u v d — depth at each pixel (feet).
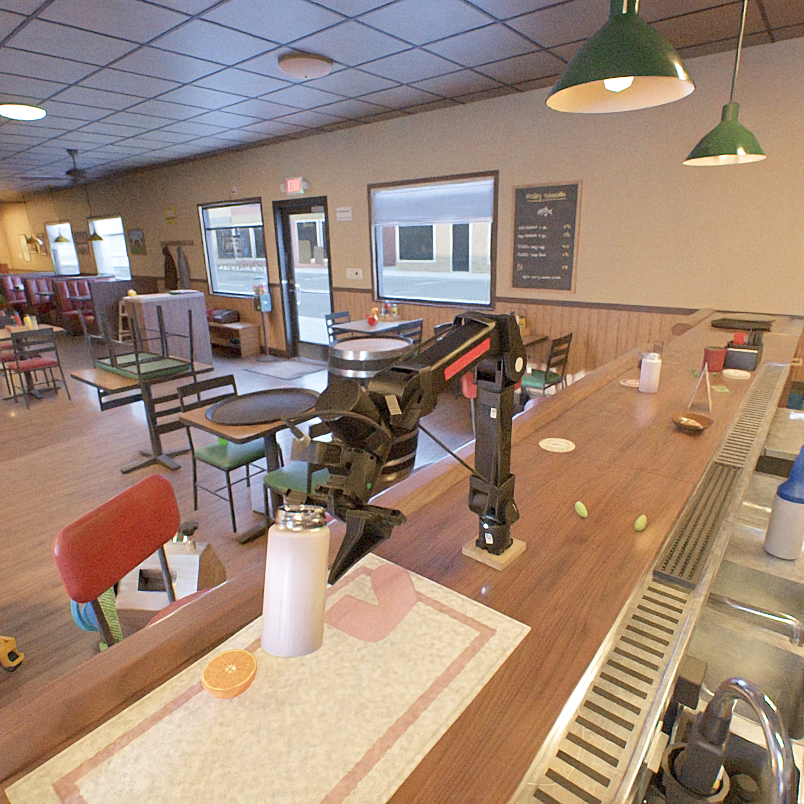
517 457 4.645
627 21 3.057
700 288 12.994
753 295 12.317
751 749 3.061
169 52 10.809
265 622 1.731
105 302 28.868
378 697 2.226
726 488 4.108
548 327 15.863
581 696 2.297
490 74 12.913
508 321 2.601
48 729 2.064
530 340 15.082
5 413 17.436
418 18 9.489
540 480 4.200
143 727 2.103
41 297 36.114
